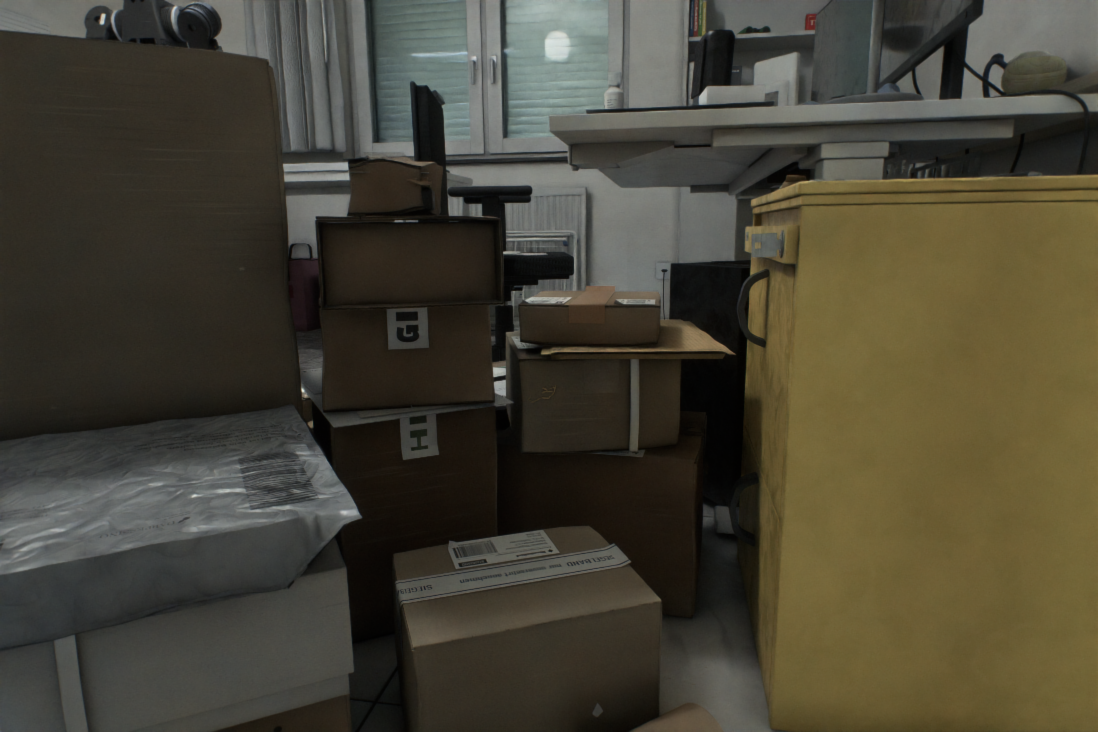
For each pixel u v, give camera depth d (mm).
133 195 727
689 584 958
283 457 637
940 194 622
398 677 847
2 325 699
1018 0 1975
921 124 1049
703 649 897
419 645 616
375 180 816
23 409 718
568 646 663
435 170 867
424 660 620
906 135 1056
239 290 791
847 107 1033
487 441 946
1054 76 1624
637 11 3466
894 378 658
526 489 997
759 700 799
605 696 691
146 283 747
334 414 840
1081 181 599
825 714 737
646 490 949
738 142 1100
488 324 855
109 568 456
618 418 942
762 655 823
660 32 3466
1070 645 678
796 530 704
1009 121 1028
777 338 769
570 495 981
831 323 659
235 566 490
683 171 1920
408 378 846
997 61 1712
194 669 516
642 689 702
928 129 1049
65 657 474
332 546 587
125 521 508
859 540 694
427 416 902
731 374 1242
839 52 1881
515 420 987
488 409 939
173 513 522
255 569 496
